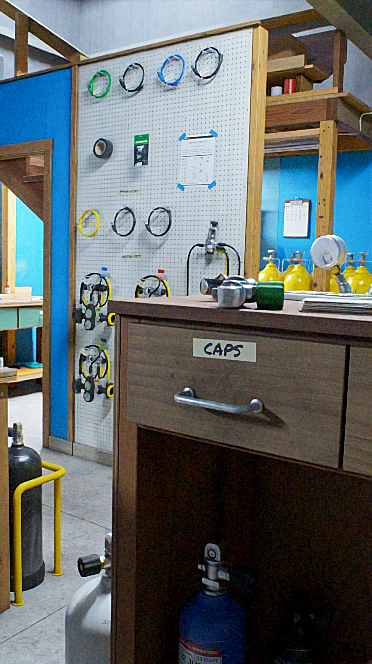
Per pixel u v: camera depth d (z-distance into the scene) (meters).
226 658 0.929
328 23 5.011
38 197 4.126
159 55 3.300
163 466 0.963
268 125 4.074
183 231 3.291
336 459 0.703
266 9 5.338
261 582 1.249
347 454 0.695
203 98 3.157
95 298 3.703
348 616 1.142
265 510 1.232
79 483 3.413
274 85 4.319
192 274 3.276
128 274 3.543
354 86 4.910
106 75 3.530
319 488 1.159
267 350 0.745
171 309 0.827
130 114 3.446
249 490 1.213
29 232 6.092
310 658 1.072
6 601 2.135
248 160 3.138
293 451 0.734
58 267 3.865
